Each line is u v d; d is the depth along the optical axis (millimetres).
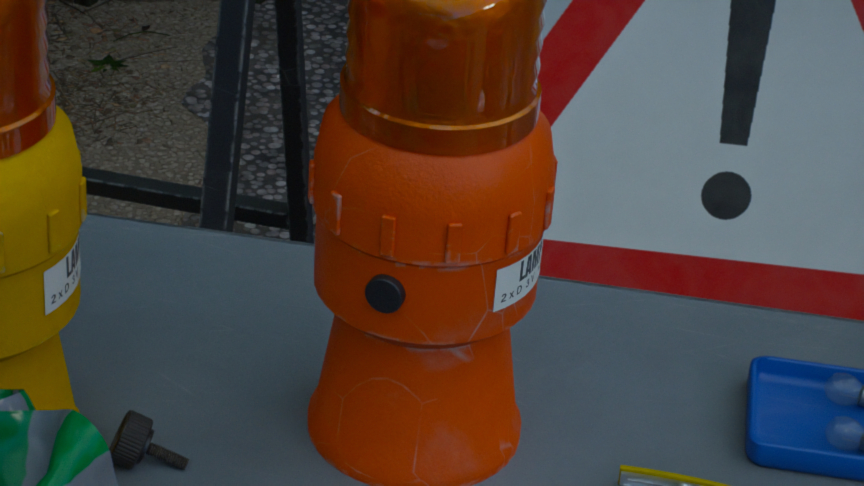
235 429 855
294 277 962
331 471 835
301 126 2033
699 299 971
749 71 1590
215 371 891
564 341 931
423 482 824
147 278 953
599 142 1617
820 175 1609
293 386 885
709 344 937
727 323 953
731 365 923
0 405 705
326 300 803
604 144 1617
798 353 935
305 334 921
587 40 1594
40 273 753
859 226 1619
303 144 2053
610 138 1615
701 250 1635
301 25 1954
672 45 1590
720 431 878
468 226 757
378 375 810
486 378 820
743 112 1600
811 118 1597
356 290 785
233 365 896
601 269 1647
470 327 787
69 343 902
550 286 971
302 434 855
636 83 1601
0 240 728
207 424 857
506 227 766
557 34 1595
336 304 797
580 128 1615
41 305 761
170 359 896
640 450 862
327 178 773
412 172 750
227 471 830
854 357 936
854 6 1569
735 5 1577
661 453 861
